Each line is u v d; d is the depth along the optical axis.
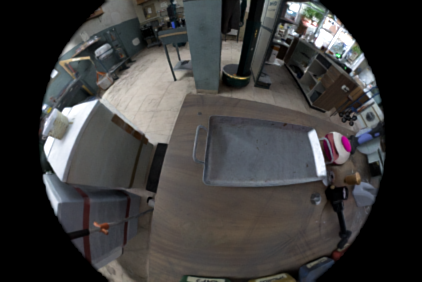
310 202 0.176
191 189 0.207
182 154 0.240
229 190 0.205
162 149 1.141
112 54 1.868
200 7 0.474
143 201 0.882
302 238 0.137
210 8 0.481
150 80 1.802
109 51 1.430
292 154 0.232
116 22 1.339
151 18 2.131
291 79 1.867
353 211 0.125
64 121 0.291
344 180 0.178
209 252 0.145
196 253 0.143
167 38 0.972
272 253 0.133
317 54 0.977
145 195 0.913
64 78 0.756
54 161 0.209
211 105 0.304
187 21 0.596
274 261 0.121
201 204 0.193
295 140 0.250
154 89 1.643
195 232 0.166
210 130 0.254
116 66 1.907
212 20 0.585
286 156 0.231
